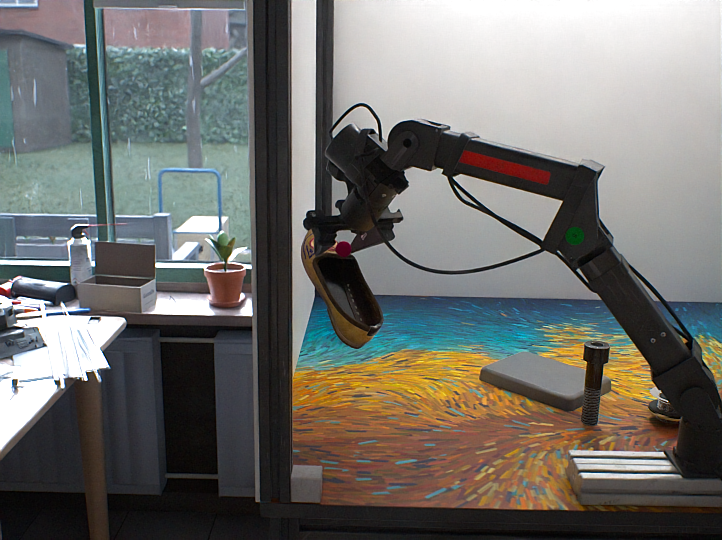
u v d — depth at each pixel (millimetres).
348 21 1823
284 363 957
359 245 1222
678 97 1851
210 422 2522
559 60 1835
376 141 1066
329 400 1330
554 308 1896
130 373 2378
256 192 906
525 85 1851
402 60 1842
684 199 1911
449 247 1953
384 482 1062
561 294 1977
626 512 1000
